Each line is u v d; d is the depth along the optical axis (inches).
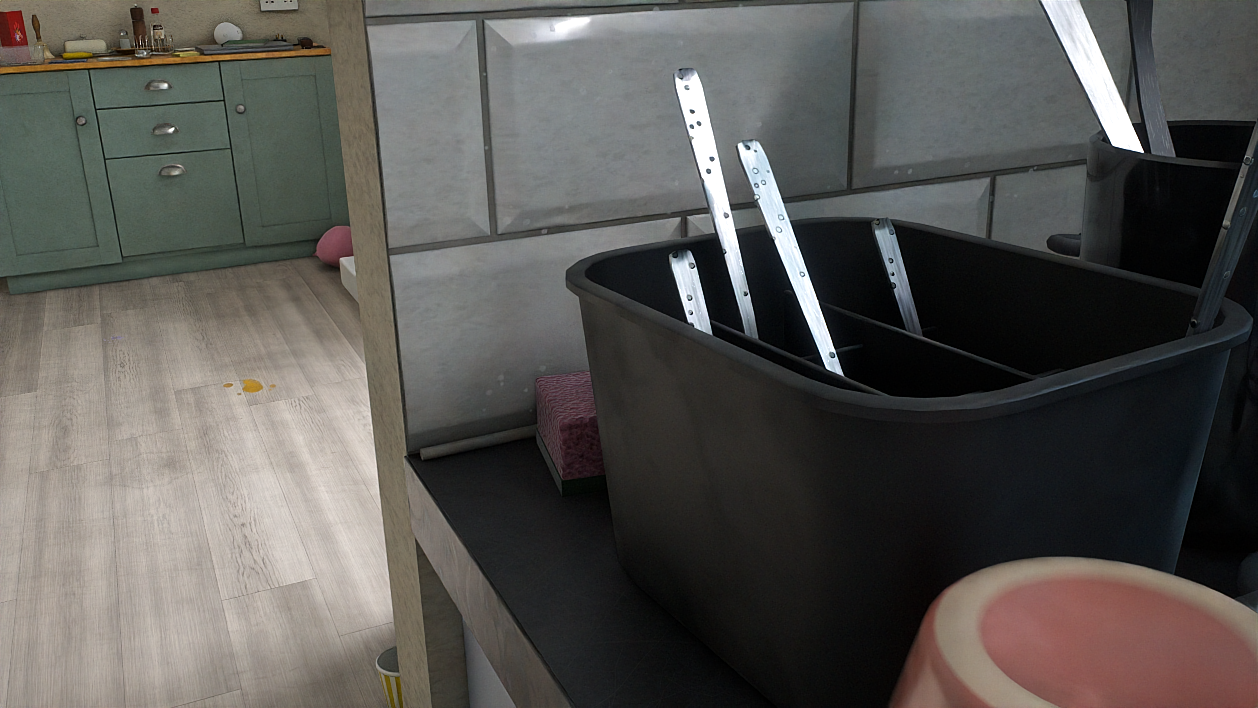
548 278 21.01
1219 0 26.42
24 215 158.79
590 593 16.36
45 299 159.80
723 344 12.32
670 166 21.42
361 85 19.47
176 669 74.94
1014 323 16.10
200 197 167.89
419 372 20.45
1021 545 11.53
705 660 14.75
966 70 23.78
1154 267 16.19
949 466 10.76
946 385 14.87
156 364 132.52
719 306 17.77
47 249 161.32
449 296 20.27
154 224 166.22
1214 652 8.77
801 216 23.11
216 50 163.27
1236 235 11.66
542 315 21.18
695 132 17.62
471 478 20.08
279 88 168.52
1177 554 13.44
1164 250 16.01
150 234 166.38
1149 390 11.79
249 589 84.30
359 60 19.29
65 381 127.81
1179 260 15.88
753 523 12.72
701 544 14.01
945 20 23.18
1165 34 25.95
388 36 18.57
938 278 17.32
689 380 13.20
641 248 16.90
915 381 15.39
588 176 20.75
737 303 17.30
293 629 79.10
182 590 84.40
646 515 15.25
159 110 162.05
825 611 11.94
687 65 20.96
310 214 175.90
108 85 158.31
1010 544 11.43
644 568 15.76
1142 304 14.24
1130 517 12.40
